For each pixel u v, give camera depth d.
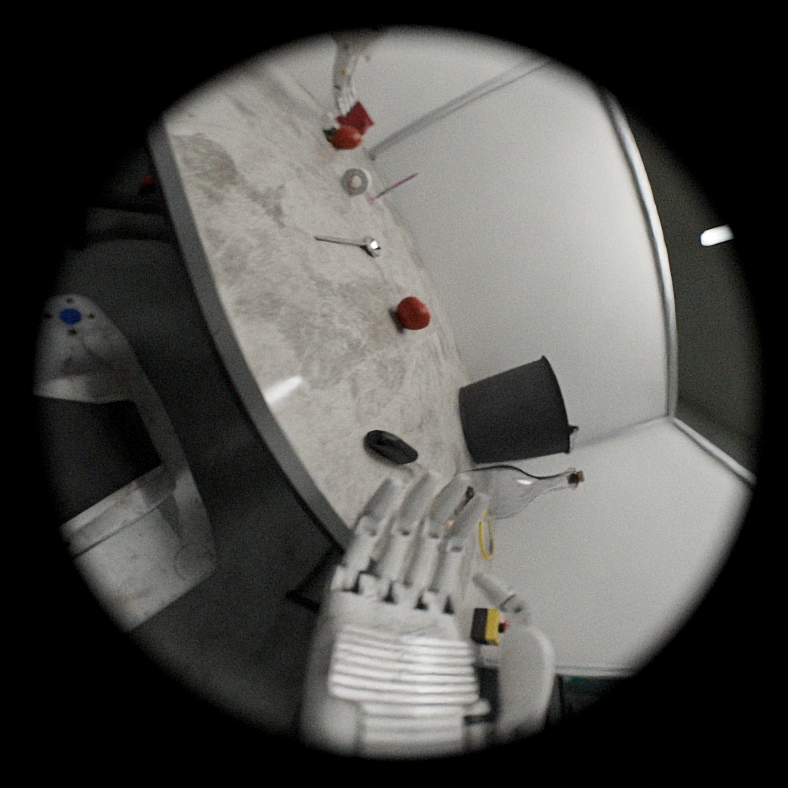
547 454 0.551
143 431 0.232
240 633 0.468
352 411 0.240
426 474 0.131
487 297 0.773
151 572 0.203
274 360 0.169
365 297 0.329
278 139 0.215
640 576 0.331
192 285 0.157
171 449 0.326
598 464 0.704
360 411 0.252
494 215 0.645
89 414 0.142
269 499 0.768
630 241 0.507
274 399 0.162
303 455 0.172
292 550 0.767
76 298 0.187
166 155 0.101
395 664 0.062
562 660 0.277
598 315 0.648
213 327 0.150
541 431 0.507
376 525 0.121
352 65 0.194
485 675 0.435
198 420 0.617
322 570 0.844
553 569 0.474
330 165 0.341
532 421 0.513
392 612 0.088
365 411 0.260
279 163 0.211
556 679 0.343
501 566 0.563
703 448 0.465
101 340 0.219
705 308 1.106
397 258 0.525
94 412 0.151
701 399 1.358
